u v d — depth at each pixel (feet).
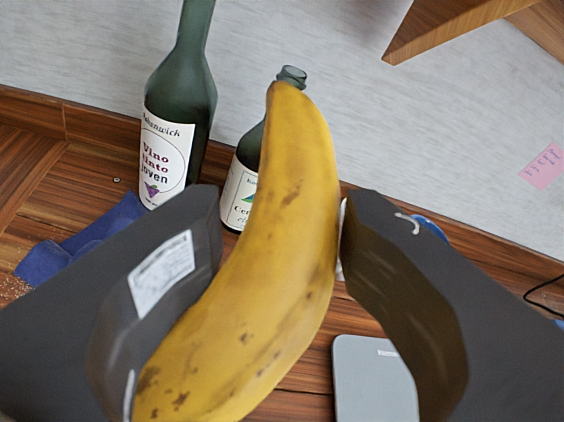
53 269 0.935
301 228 0.291
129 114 1.319
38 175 1.199
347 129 1.334
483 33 0.968
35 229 1.048
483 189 1.529
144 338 0.219
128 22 1.017
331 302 1.320
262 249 0.285
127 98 1.259
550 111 1.153
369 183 1.555
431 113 1.242
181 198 0.287
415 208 1.607
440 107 1.217
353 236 0.276
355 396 1.017
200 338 0.254
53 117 1.264
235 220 1.296
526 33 0.879
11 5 0.927
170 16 1.007
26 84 1.186
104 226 1.163
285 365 0.268
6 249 0.953
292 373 1.062
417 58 1.076
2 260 0.923
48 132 1.326
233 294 0.269
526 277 2.023
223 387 0.239
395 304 0.237
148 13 0.996
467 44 1.009
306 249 0.283
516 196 1.546
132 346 0.204
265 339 0.254
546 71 1.027
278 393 0.999
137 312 0.207
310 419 0.972
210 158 1.422
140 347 0.214
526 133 1.254
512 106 1.167
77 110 1.240
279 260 0.277
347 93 1.210
